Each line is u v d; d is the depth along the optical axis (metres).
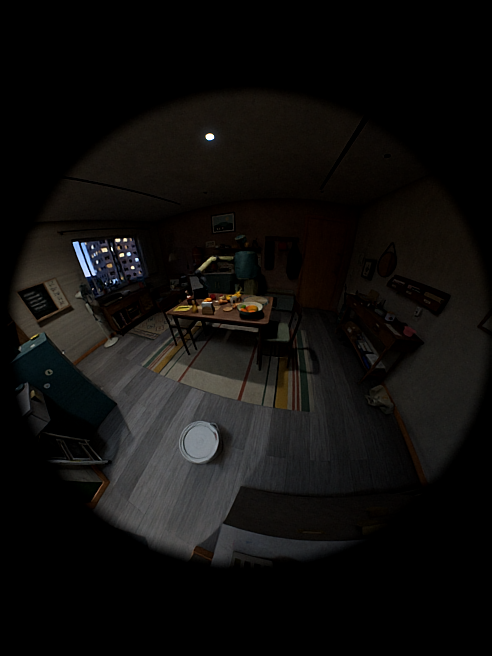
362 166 0.609
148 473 0.539
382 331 0.978
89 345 1.557
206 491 0.520
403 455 0.502
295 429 0.932
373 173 0.638
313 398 1.178
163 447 0.740
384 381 1.120
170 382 1.329
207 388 1.302
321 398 1.166
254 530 0.138
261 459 0.738
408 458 0.465
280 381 1.386
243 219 2.247
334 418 0.964
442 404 0.408
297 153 0.676
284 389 1.295
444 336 0.501
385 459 0.539
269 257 2.550
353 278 2.110
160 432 0.843
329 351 1.767
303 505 0.320
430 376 0.573
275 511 0.257
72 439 0.410
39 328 0.730
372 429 0.785
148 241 2.400
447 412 0.352
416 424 0.559
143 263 2.598
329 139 0.439
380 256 1.300
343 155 0.560
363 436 0.758
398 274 1.018
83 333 1.439
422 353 0.695
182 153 0.610
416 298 0.755
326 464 0.646
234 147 0.636
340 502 0.321
